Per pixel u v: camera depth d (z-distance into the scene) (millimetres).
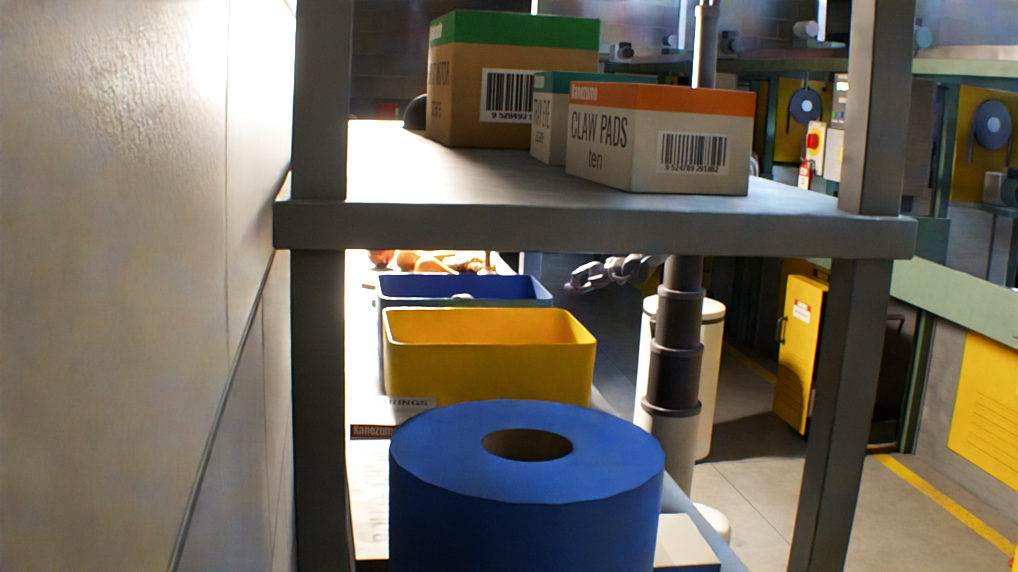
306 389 584
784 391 3743
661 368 2237
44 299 136
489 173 770
